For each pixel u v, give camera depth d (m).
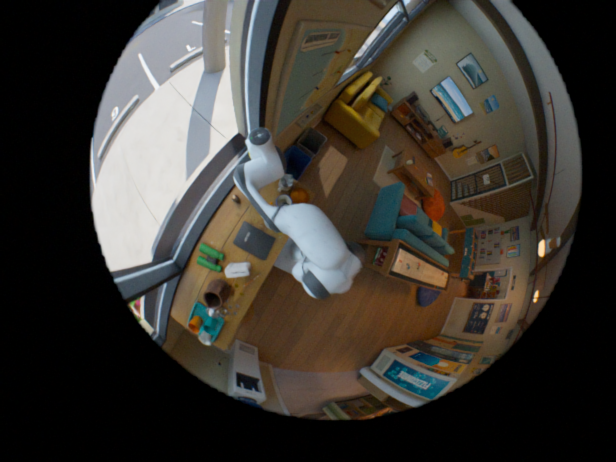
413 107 3.041
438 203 2.846
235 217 0.667
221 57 1.483
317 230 0.314
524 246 1.486
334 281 0.316
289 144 1.490
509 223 2.537
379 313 1.672
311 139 1.872
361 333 1.413
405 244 1.317
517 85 0.826
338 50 0.632
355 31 0.554
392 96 3.273
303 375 0.683
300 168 1.780
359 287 1.719
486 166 3.025
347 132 2.184
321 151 2.154
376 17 0.560
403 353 1.094
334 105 1.883
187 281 0.377
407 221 1.560
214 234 0.576
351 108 1.917
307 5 0.208
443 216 3.353
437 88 2.438
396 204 1.733
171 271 0.286
